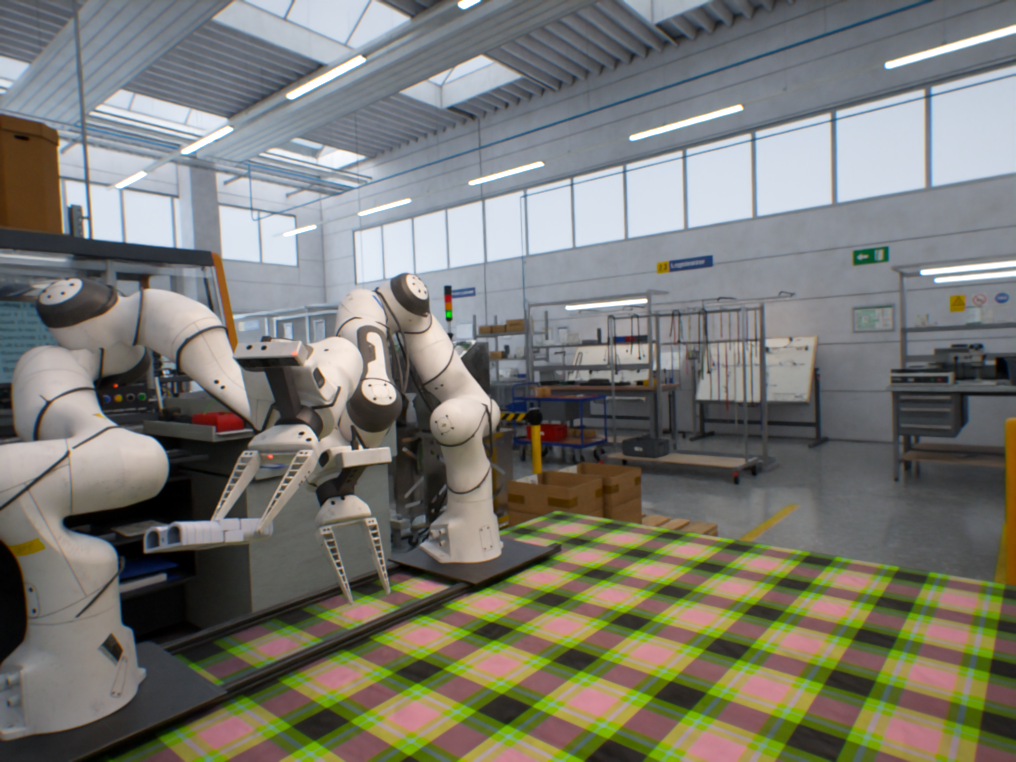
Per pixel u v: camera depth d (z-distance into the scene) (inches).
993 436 293.39
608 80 410.52
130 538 92.46
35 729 33.82
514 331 336.44
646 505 208.28
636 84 398.10
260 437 33.85
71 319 41.42
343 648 44.51
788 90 289.43
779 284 349.44
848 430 331.34
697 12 347.33
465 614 49.54
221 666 42.61
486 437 164.36
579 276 432.14
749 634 44.37
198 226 505.94
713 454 286.73
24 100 342.51
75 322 41.60
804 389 319.82
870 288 321.68
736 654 41.56
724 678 38.61
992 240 290.06
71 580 34.56
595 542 67.03
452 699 37.34
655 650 42.48
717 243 370.27
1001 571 138.83
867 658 40.51
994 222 289.30
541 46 380.77
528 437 304.29
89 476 35.02
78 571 34.74
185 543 25.28
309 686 39.50
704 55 369.81
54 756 31.80
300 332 354.64
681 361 361.40
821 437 339.79
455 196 502.58
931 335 306.40
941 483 225.47
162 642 118.33
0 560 96.72
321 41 380.75
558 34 360.33
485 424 59.82
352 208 587.03
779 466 267.53
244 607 105.73
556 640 44.47
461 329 505.49
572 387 313.34
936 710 34.65
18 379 39.53
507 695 37.54
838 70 326.16
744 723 33.96
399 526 168.20
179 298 43.38
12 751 32.39
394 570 59.53
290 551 109.48
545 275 450.34
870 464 264.96
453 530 59.22
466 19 278.04
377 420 44.63
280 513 108.06
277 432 34.05
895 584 52.65
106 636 35.88
